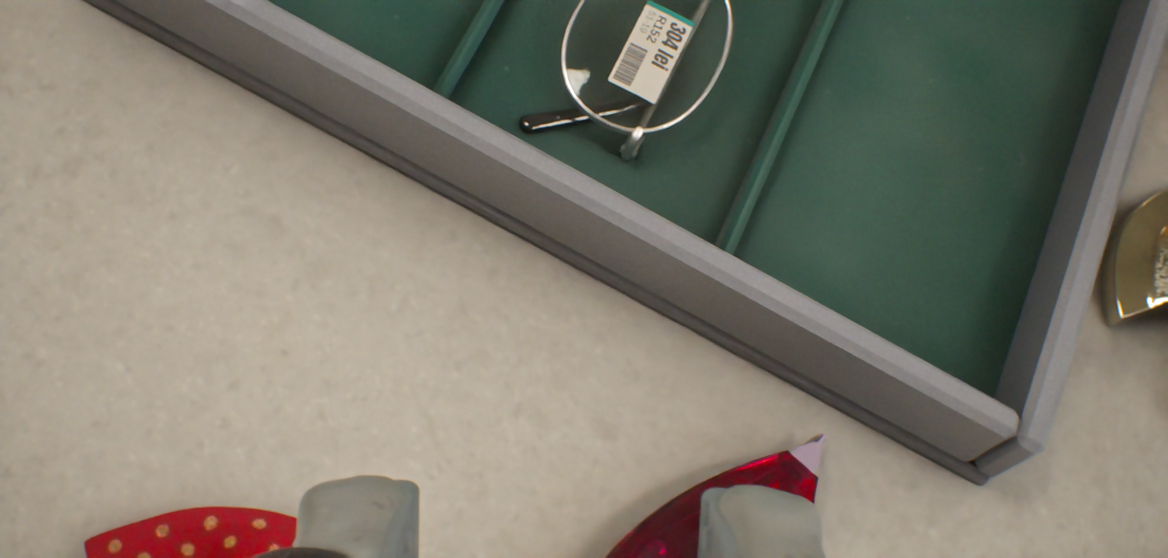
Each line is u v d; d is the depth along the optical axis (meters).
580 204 0.382
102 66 0.391
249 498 0.361
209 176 0.388
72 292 0.367
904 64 0.455
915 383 0.389
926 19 0.464
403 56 0.409
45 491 0.348
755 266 0.415
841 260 0.424
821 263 0.421
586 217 0.385
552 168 0.381
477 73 0.413
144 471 0.356
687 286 0.392
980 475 0.412
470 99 0.410
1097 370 0.442
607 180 0.412
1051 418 0.396
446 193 0.402
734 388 0.407
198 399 0.366
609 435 0.392
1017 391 0.406
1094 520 0.423
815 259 0.421
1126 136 0.437
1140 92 0.445
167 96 0.392
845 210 0.430
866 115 0.444
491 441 0.382
